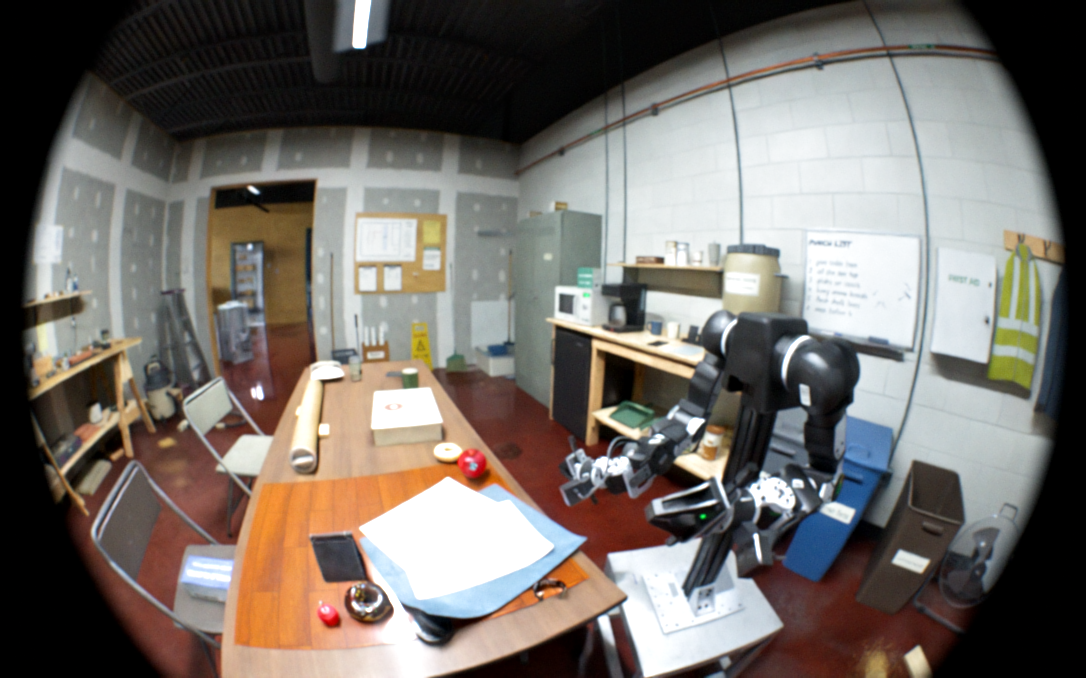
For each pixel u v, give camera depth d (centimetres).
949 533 30.4
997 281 38.9
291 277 683.5
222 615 28.7
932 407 74.9
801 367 38.4
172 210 204.3
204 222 238.2
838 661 35.2
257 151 261.9
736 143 170.4
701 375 67.6
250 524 44.7
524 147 430.8
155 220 174.6
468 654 31.9
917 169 74.0
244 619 21.3
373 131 337.3
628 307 228.6
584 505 171.8
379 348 361.0
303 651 22.1
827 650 43.7
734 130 169.4
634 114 238.9
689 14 173.3
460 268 426.2
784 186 149.4
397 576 45.8
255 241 612.8
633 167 258.2
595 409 240.2
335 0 123.0
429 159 381.5
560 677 66.3
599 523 155.7
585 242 292.7
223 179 243.0
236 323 351.0
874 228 104.7
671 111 213.9
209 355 261.4
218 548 50.2
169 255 212.1
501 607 42.6
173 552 53.0
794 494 33.8
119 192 94.9
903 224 88.8
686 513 29.4
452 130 599.1
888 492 89.2
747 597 57.1
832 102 107.9
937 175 63.7
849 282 120.9
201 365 240.0
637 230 261.8
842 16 75.6
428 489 76.0
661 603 61.7
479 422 277.1
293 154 289.8
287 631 24.3
